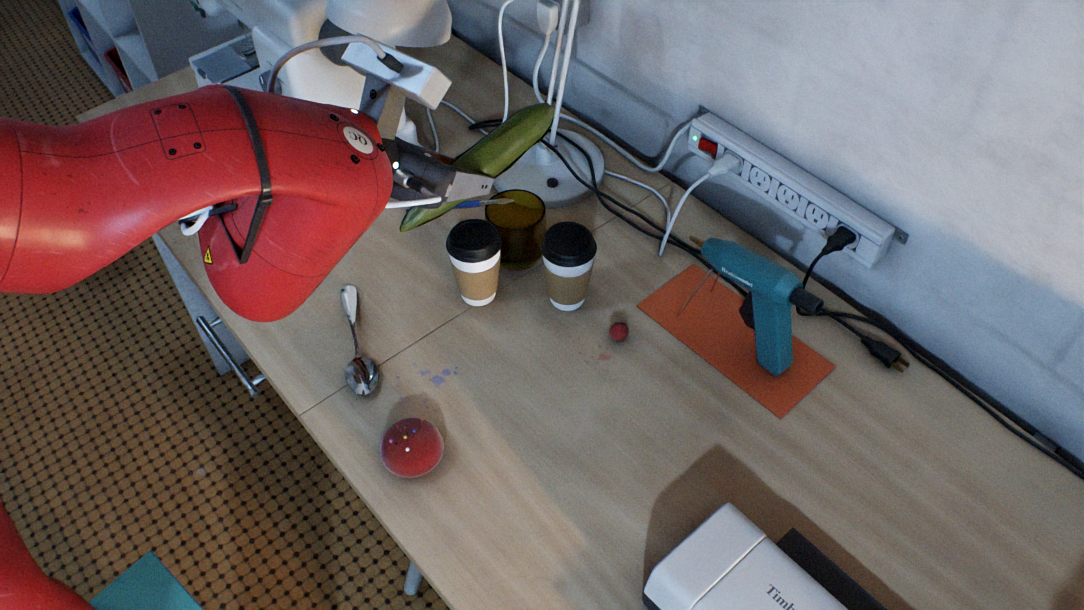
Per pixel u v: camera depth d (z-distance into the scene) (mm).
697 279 1074
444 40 862
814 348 1003
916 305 1009
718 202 1204
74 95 2614
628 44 1176
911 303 1014
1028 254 849
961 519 852
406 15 814
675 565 746
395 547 1605
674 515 858
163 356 1907
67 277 381
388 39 817
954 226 907
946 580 807
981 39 770
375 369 970
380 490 875
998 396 977
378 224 1142
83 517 1630
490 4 1390
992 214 860
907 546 833
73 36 2709
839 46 904
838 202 998
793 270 1089
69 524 1619
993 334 938
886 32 848
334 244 481
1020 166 806
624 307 1045
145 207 382
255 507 1656
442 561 823
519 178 1177
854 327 1025
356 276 1077
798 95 987
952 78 816
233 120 408
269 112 428
